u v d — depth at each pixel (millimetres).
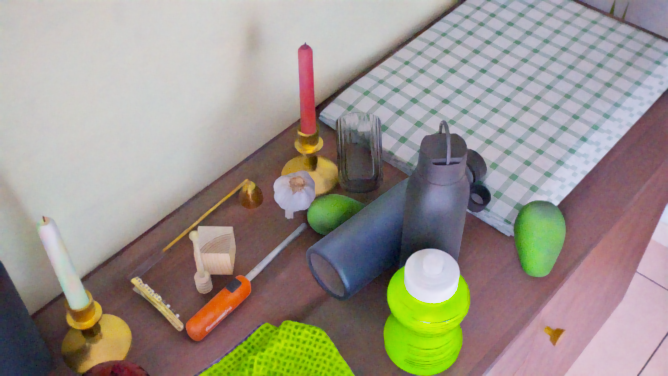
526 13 1375
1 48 765
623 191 1121
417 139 1166
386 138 1171
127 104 934
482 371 926
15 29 766
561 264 1033
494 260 1038
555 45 1316
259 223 1083
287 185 1030
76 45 833
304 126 1060
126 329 961
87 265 1024
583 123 1185
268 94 1141
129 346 946
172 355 943
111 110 919
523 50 1309
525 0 1401
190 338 959
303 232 1072
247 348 943
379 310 985
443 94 1233
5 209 871
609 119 1191
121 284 1014
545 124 1183
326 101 1256
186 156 1068
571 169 1121
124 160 978
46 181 896
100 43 856
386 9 1272
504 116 1196
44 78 822
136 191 1025
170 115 1002
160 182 1053
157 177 1043
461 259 1039
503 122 1187
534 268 997
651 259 2062
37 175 882
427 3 1366
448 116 1197
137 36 892
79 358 928
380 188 1127
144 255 1046
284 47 1114
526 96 1227
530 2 1397
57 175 905
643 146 1183
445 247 892
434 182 826
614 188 1125
